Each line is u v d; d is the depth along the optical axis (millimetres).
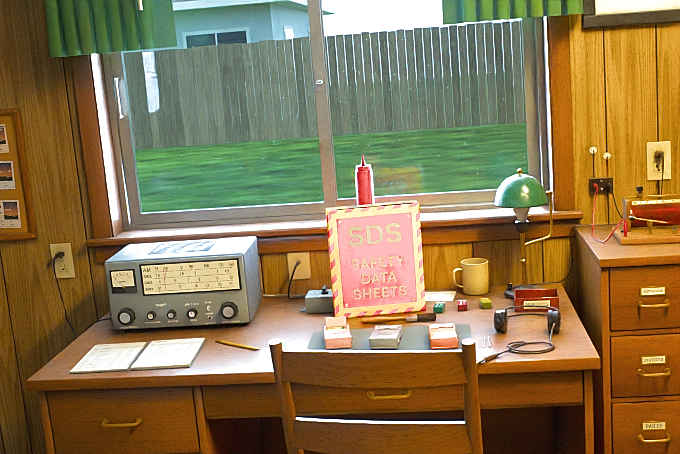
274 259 2841
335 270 2530
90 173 2831
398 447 1717
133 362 2314
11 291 2951
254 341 2414
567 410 2475
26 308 2957
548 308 2463
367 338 2359
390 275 2542
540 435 2818
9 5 2764
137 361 2299
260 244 2823
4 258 2930
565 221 2719
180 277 2518
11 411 3037
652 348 2343
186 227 2939
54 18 2623
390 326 2337
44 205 2881
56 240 2900
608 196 2702
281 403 1772
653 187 2683
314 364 1708
